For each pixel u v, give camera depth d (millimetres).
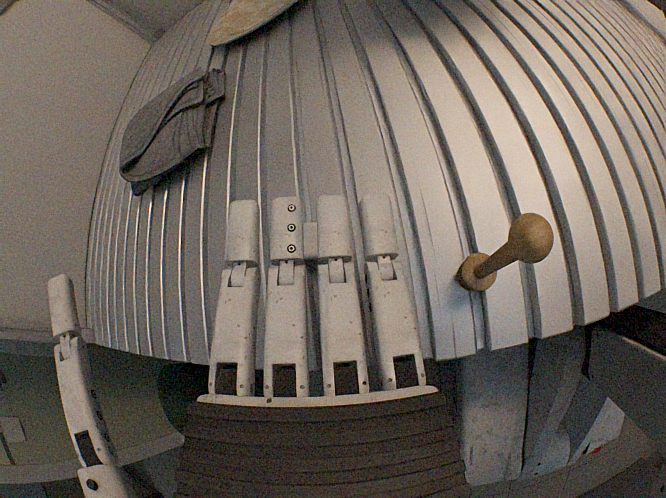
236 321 91
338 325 91
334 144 198
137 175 258
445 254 155
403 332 89
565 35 123
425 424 56
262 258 206
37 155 258
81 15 241
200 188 249
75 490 720
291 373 83
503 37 155
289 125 218
